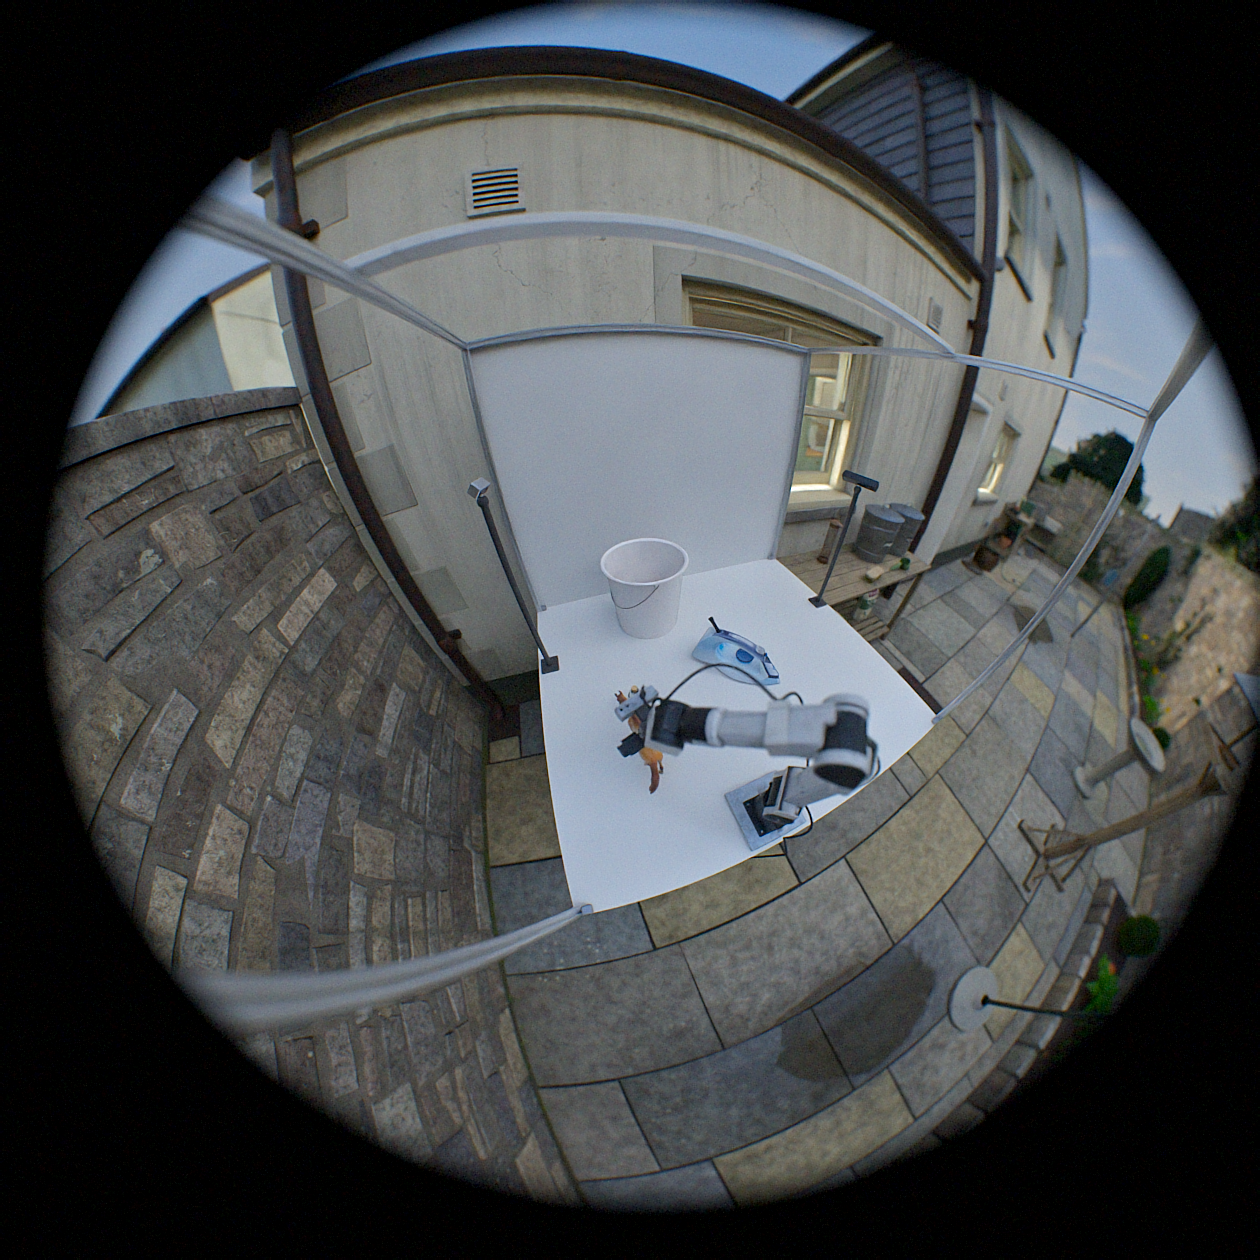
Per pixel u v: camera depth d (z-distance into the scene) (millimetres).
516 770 1385
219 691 205
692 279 667
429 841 716
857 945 608
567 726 726
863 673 808
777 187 397
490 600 1216
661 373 710
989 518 2806
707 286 701
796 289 712
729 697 786
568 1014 472
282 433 385
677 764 643
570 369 631
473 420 757
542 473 797
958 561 3052
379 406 587
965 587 2562
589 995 552
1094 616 1864
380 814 564
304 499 518
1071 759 808
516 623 1347
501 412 642
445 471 821
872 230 503
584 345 598
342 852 361
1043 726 1101
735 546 1243
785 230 532
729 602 1109
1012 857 606
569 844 493
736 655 820
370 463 676
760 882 933
